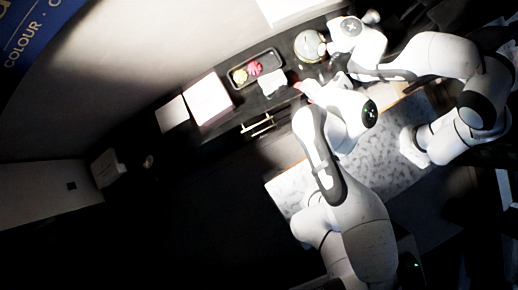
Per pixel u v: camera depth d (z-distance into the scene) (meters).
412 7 0.833
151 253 2.160
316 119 0.516
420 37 0.463
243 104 1.046
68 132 0.826
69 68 0.521
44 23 0.300
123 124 1.113
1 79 0.311
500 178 1.364
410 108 1.026
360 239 0.425
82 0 0.327
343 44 0.679
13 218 0.587
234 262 2.081
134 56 0.683
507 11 0.652
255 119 1.205
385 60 1.256
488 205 1.661
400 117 1.036
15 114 0.481
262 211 2.011
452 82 1.559
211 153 1.543
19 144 0.615
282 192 1.120
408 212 1.900
